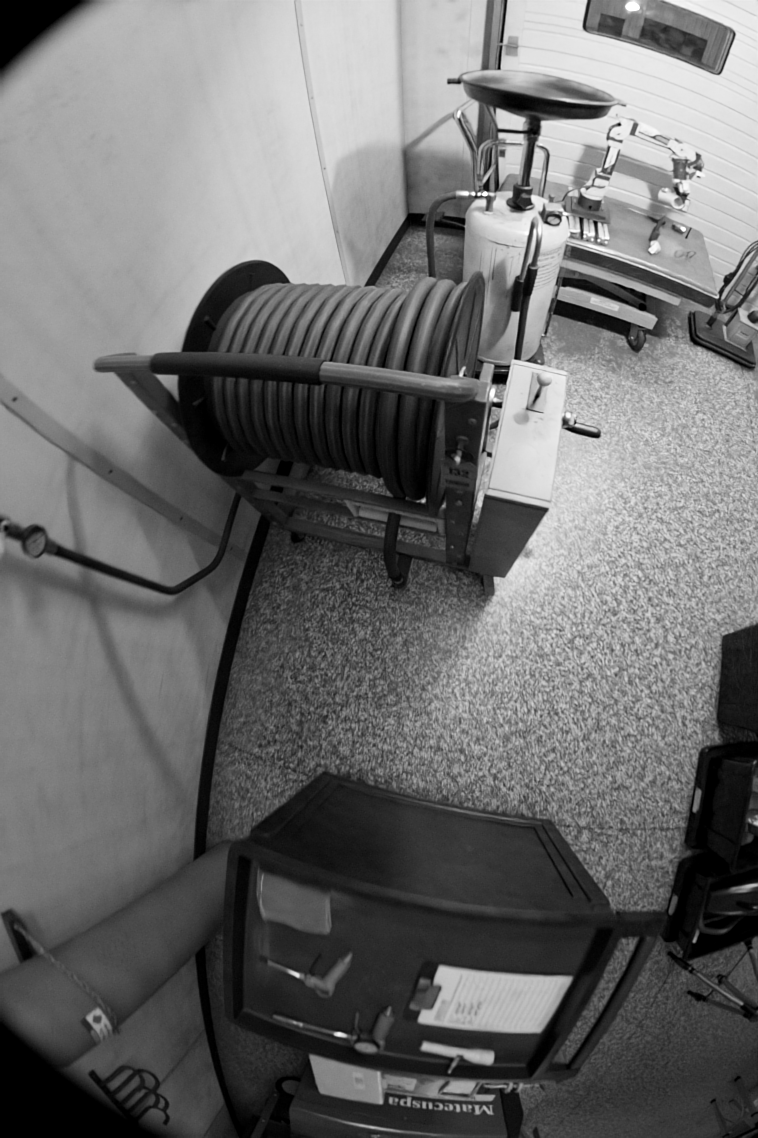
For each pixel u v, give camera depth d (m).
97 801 0.600
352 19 0.520
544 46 0.794
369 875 0.581
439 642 1.378
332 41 0.551
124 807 0.701
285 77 0.534
